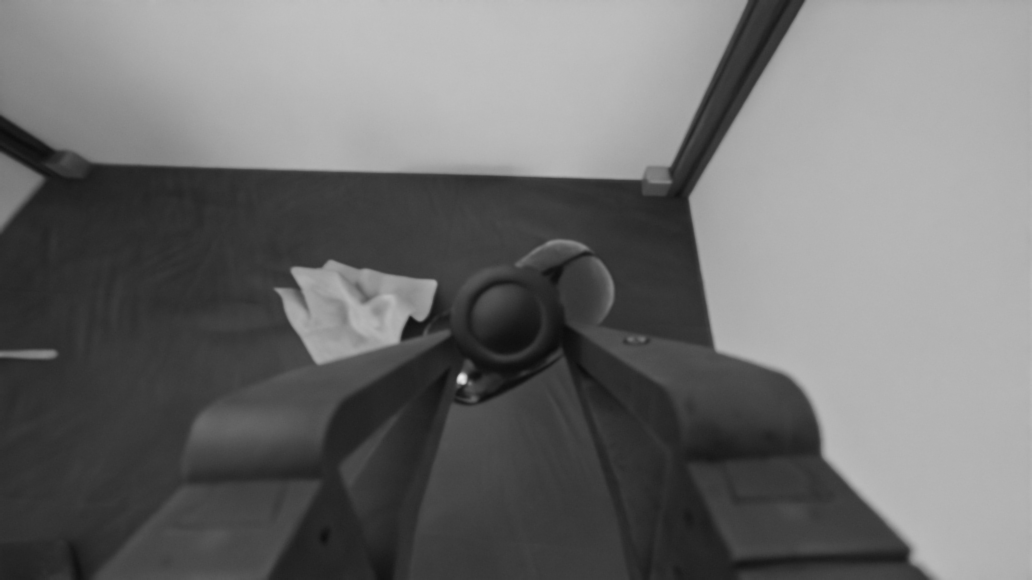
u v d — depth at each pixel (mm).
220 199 655
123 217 643
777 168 387
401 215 626
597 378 86
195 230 625
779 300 374
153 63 505
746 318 432
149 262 599
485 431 466
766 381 52
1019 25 192
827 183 318
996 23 202
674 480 52
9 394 507
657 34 427
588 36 434
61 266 601
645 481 78
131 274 589
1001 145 197
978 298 204
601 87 492
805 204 343
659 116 527
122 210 651
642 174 633
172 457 464
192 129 609
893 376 251
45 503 445
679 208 613
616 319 528
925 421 229
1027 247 184
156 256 604
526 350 94
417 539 417
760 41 398
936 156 230
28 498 448
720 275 500
